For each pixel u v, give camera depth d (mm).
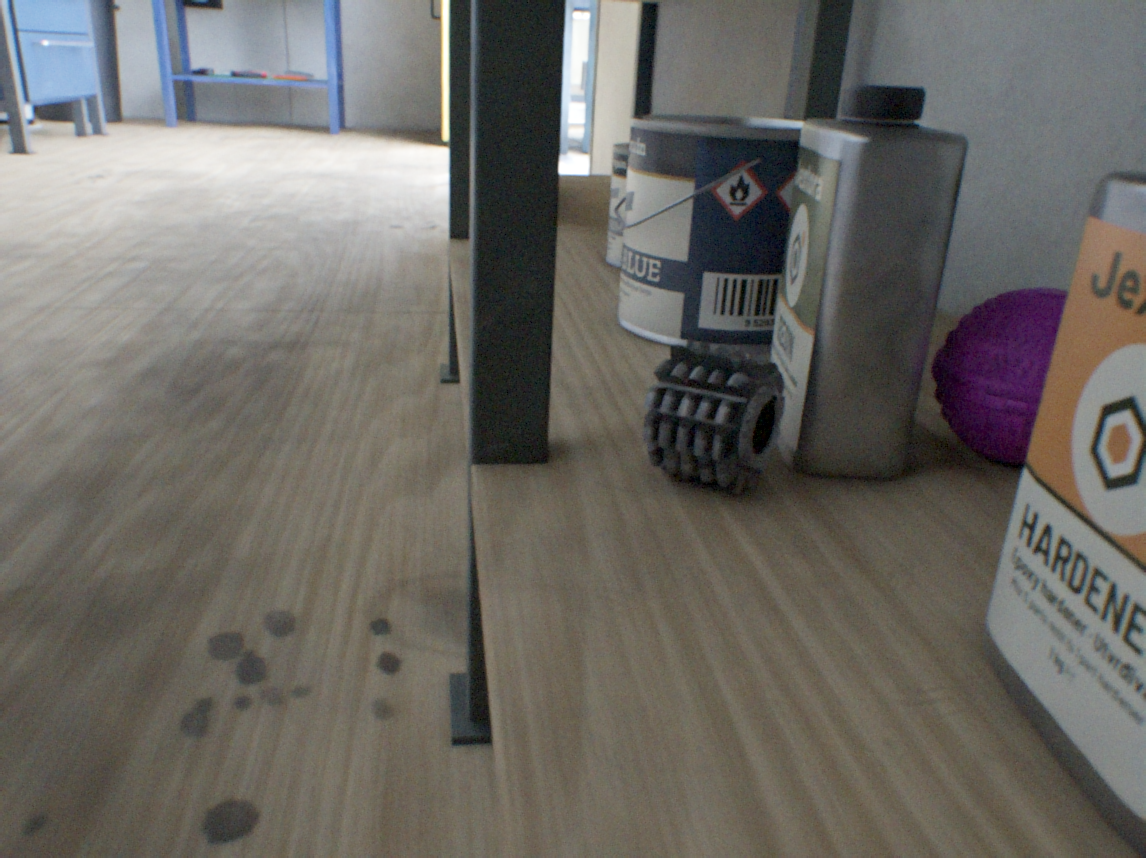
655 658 330
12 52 2835
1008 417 472
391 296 1491
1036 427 311
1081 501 280
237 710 550
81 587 664
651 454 458
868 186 428
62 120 4009
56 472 836
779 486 471
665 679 319
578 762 279
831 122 474
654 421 449
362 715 550
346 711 553
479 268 441
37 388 1030
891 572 395
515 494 448
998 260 815
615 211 746
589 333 719
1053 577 293
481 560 389
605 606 360
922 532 431
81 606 643
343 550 730
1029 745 297
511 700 305
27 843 455
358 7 4416
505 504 437
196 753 516
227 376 1096
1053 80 744
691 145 642
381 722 546
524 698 306
